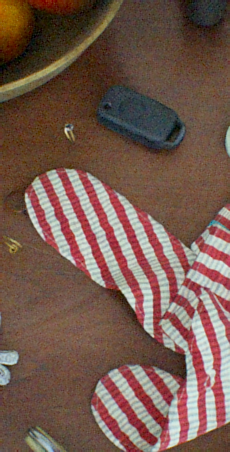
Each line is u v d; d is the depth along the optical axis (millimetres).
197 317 516
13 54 593
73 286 563
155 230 577
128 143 612
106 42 653
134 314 555
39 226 576
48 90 632
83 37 582
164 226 583
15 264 569
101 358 541
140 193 594
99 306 557
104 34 656
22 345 544
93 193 589
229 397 512
